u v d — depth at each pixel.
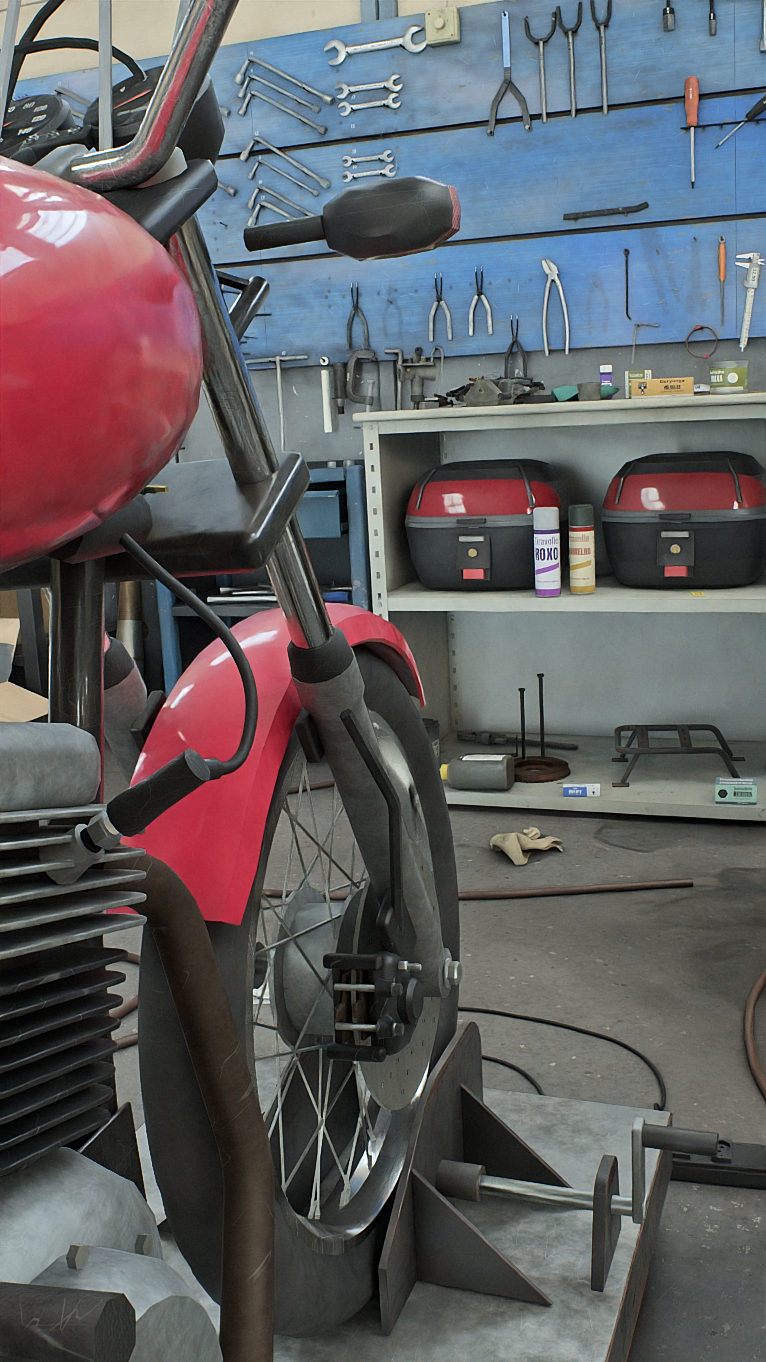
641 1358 1.294
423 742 1.334
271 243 0.833
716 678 3.391
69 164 0.713
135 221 0.640
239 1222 0.835
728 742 3.393
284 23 3.560
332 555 3.804
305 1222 1.070
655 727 3.242
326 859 2.816
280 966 1.129
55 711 0.787
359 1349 1.122
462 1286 1.190
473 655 3.608
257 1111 0.856
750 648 3.345
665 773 3.146
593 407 2.767
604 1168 1.202
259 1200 0.843
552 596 2.910
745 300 3.254
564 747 3.402
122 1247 0.676
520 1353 1.106
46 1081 0.673
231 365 0.791
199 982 0.825
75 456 0.540
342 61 3.463
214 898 0.879
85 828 0.652
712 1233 1.485
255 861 0.907
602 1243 1.178
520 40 3.305
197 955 0.824
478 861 2.754
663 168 3.254
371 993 1.038
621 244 3.328
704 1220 1.510
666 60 3.197
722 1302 1.369
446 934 1.404
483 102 3.370
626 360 3.439
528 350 3.466
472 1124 1.334
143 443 0.601
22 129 0.827
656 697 3.456
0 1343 0.333
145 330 0.580
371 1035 1.039
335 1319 1.065
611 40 3.231
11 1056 0.623
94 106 0.817
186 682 1.008
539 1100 1.514
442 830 1.394
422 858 1.222
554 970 2.206
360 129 3.495
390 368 3.636
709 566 2.878
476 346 3.512
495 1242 1.259
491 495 2.987
